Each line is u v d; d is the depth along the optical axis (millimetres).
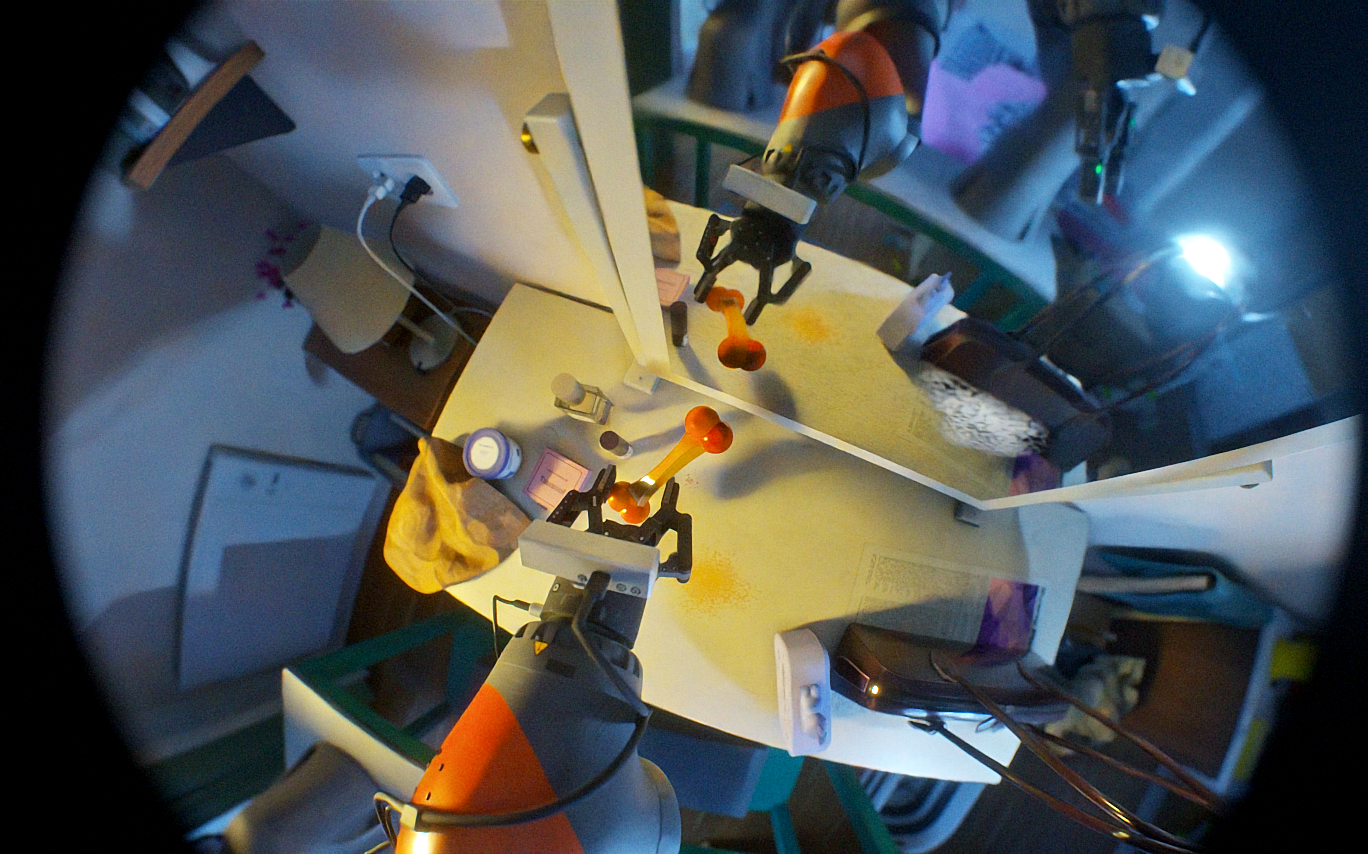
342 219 493
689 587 400
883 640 341
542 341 472
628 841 122
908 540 405
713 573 403
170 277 305
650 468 432
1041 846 727
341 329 396
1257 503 152
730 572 403
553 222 329
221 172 321
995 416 196
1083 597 620
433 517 416
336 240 336
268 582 643
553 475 415
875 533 408
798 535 411
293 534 723
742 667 378
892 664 296
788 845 587
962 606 382
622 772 151
